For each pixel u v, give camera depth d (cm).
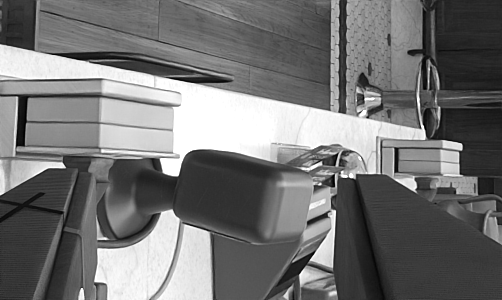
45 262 9.9
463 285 9.4
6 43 208.9
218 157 83.9
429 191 153.5
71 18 254.3
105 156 75.5
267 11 358.8
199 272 104.1
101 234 88.8
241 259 104.5
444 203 161.4
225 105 111.0
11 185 78.4
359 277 10.2
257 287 103.7
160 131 79.7
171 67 165.8
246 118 115.5
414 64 475.3
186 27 306.2
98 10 264.8
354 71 435.5
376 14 465.0
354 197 11.6
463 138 459.3
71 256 10.5
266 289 103.3
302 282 127.4
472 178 609.5
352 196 11.6
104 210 87.5
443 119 464.6
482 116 457.0
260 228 80.9
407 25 479.5
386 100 434.3
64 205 11.1
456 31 468.6
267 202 81.0
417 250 10.1
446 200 162.5
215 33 322.7
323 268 129.7
